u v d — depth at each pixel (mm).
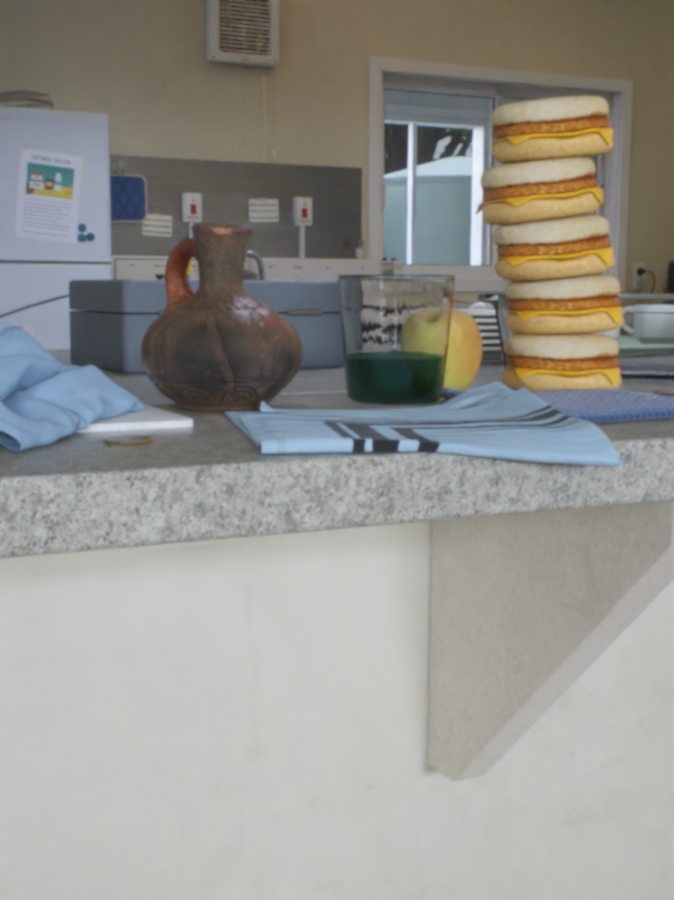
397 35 5466
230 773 1029
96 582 959
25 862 962
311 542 1035
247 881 1048
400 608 1080
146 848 1004
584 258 992
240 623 1016
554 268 990
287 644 1037
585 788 1193
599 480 705
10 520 564
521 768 1157
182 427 762
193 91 5103
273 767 1045
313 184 5374
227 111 5175
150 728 993
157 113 5050
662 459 723
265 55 5173
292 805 1058
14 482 564
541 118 976
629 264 6159
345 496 637
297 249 5379
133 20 4963
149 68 5014
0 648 933
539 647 940
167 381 843
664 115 6139
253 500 615
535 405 789
